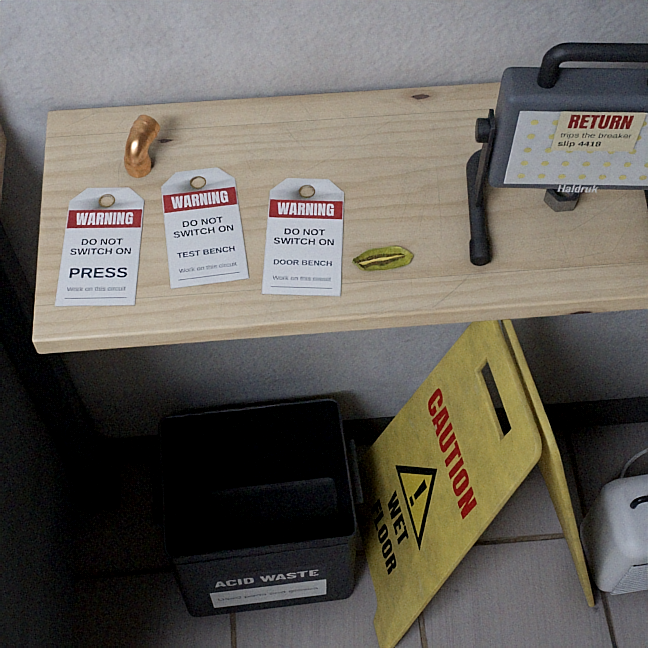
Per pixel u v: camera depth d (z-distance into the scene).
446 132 1.060
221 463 1.721
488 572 1.742
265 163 1.039
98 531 1.778
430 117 1.070
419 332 1.543
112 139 1.054
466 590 1.726
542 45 1.065
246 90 1.083
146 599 1.718
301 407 1.582
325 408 1.595
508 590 1.727
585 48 0.830
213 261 0.976
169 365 1.562
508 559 1.754
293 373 1.617
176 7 0.982
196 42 1.021
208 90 1.079
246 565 1.507
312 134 1.058
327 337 1.532
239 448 1.680
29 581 1.357
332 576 1.601
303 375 1.625
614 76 0.870
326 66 1.064
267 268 0.972
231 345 1.527
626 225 1.000
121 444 1.772
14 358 1.348
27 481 1.384
